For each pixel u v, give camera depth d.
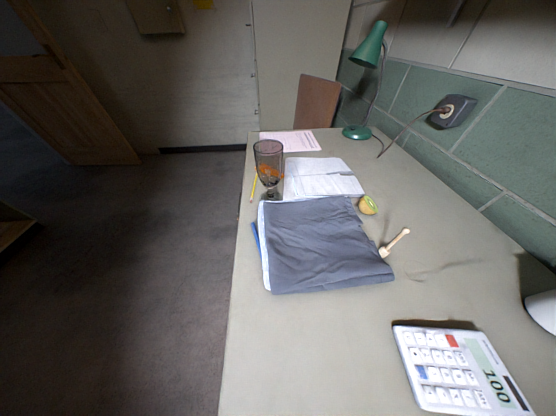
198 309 0.973
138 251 1.239
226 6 1.336
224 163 2.045
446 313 0.315
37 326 0.929
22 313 0.974
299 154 0.727
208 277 1.099
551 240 0.378
